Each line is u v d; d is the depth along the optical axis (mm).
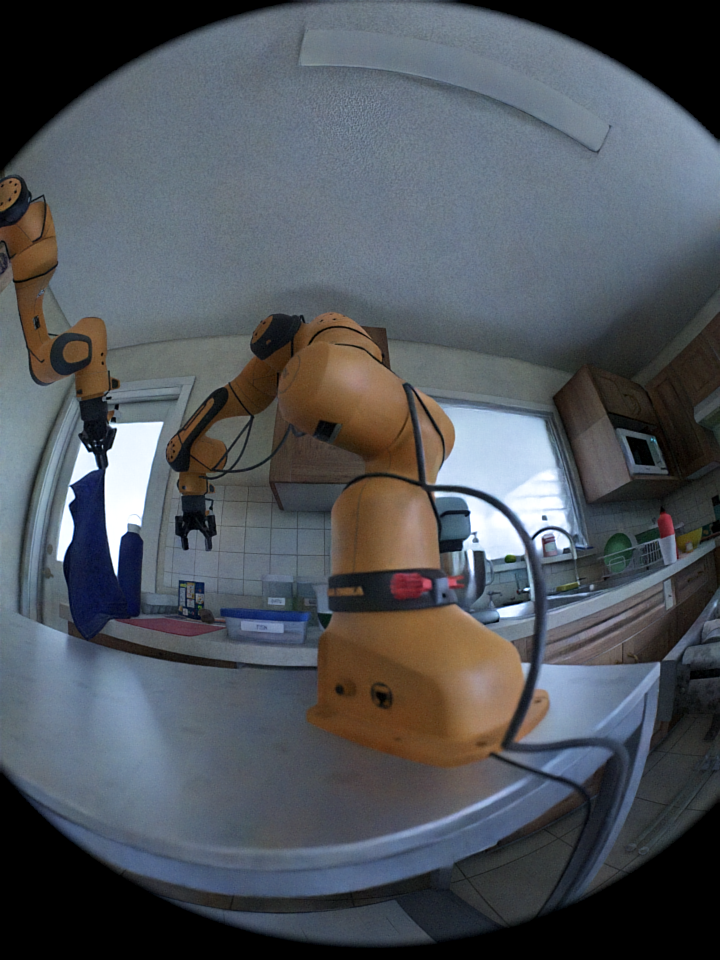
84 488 442
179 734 125
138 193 609
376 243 1147
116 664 226
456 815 66
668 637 633
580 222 876
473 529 1437
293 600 1072
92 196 479
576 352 1771
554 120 385
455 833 61
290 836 52
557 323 1551
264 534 1168
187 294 1247
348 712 201
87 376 422
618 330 1498
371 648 208
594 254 1027
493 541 1338
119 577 565
